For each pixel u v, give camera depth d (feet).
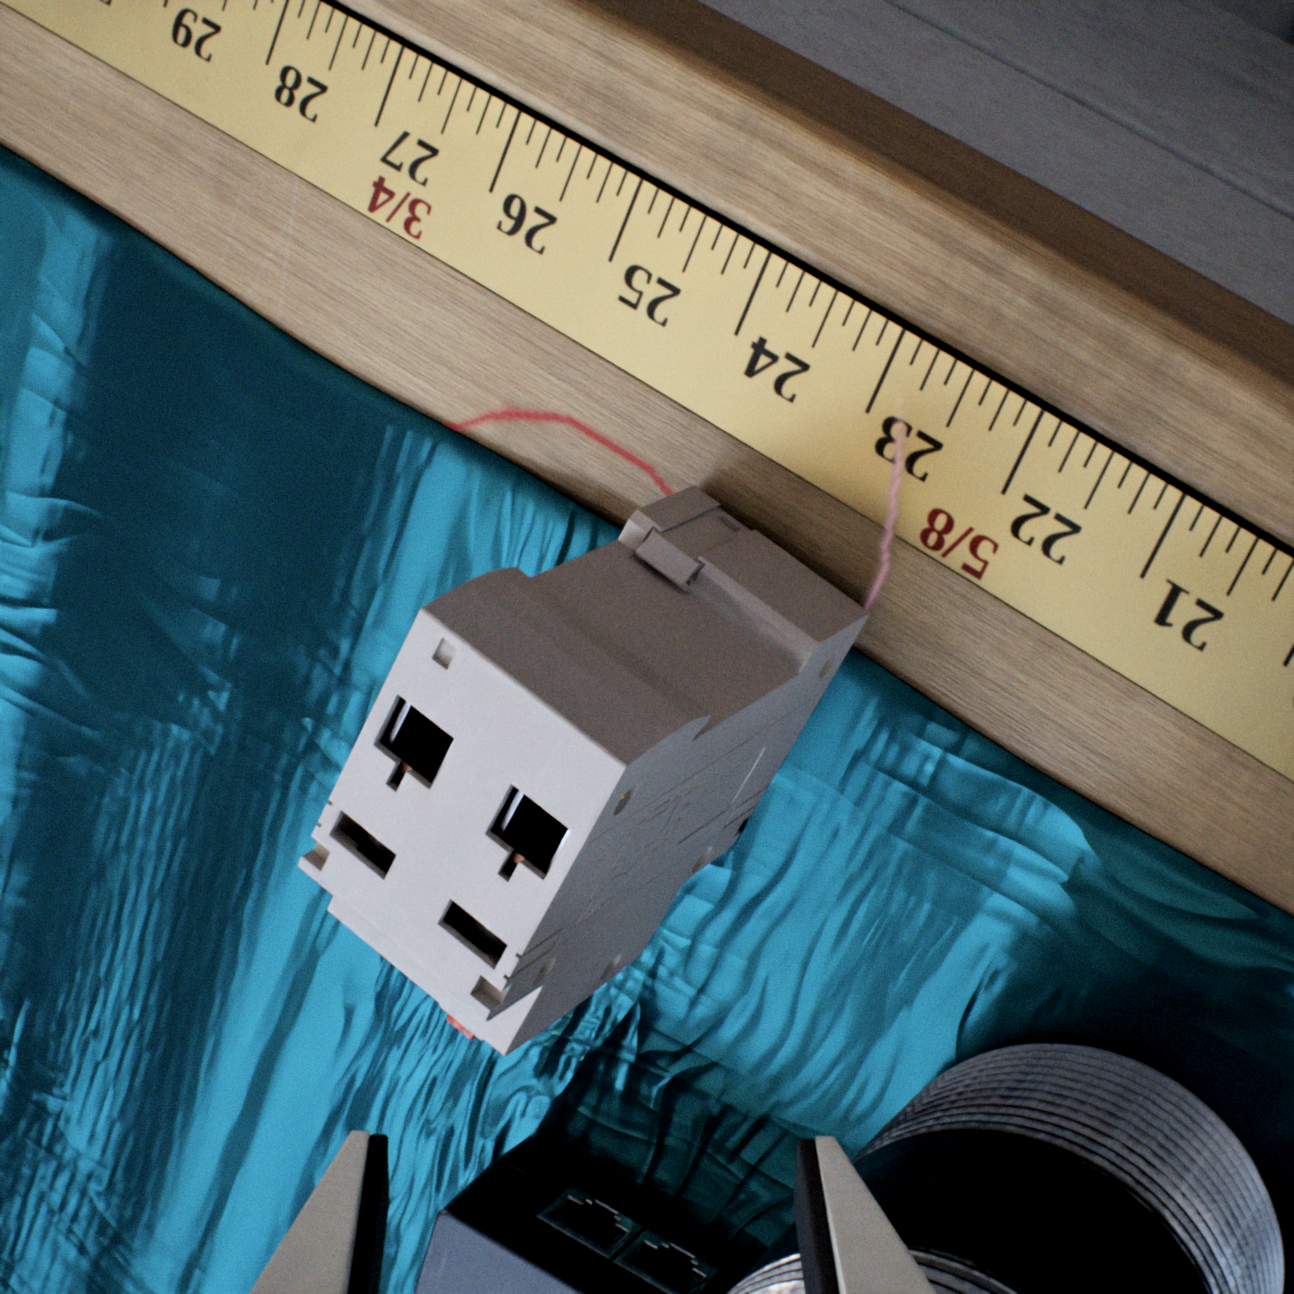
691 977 1.383
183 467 1.473
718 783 1.218
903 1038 1.324
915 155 1.237
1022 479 1.212
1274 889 1.199
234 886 1.539
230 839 1.531
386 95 1.339
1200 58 2.334
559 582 1.179
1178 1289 1.104
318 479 1.424
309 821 1.494
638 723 1.069
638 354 1.302
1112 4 2.410
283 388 1.420
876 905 1.311
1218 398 1.150
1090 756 1.231
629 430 1.316
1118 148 1.806
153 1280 1.675
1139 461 1.187
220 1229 1.627
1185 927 1.225
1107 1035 1.262
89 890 1.606
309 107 1.366
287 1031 1.549
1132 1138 1.173
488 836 1.088
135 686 1.538
